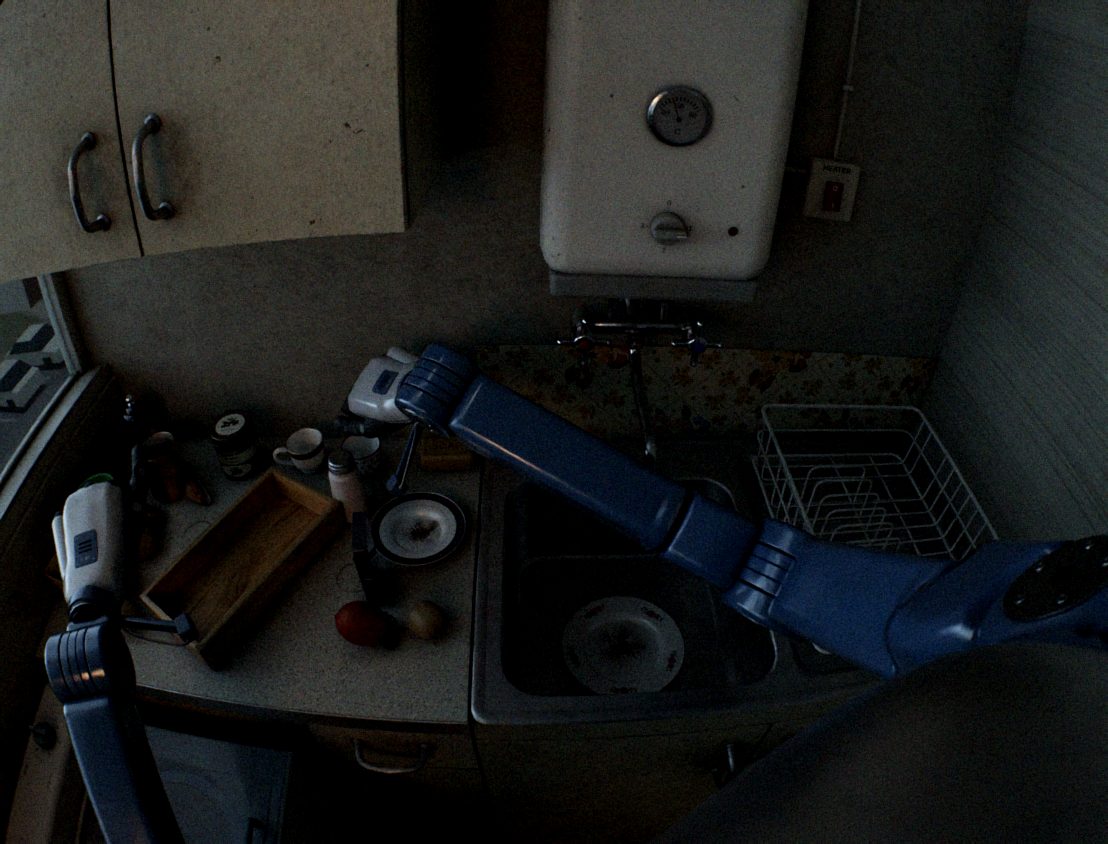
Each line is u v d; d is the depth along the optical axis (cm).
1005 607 23.7
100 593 48.9
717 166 63.7
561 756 81.0
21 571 64.0
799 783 11.0
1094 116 57.3
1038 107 68.6
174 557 82.7
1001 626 23.1
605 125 60.3
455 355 68.5
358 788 89.5
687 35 54.5
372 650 75.9
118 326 88.1
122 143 47.2
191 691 66.6
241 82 46.0
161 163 49.3
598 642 98.6
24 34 35.3
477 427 67.4
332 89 48.1
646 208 66.4
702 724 77.4
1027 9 63.8
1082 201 63.7
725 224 68.0
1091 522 65.5
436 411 67.2
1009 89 73.0
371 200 55.4
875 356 103.6
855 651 40.2
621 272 71.8
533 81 73.5
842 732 12.3
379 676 73.1
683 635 101.0
